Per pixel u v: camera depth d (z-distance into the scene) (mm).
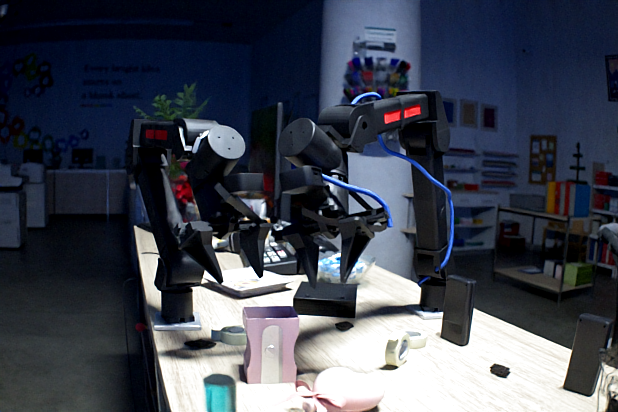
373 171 4181
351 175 4220
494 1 7545
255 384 707
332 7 4216
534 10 7170
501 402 639
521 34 7576
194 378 711
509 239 7528
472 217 7716
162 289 910
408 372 763
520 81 7738
